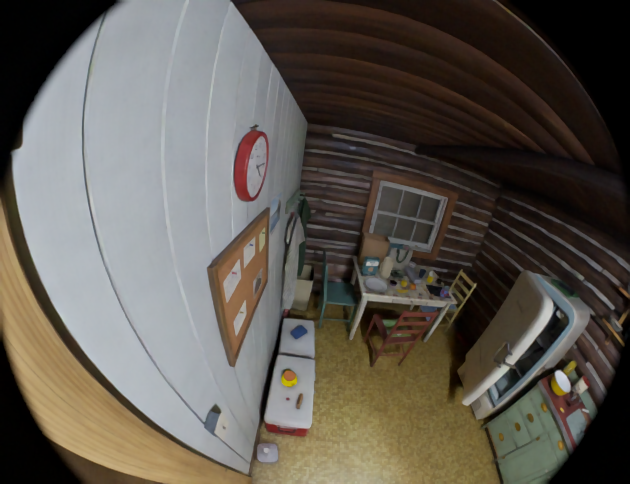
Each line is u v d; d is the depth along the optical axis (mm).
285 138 1060
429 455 1088
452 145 1330
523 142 545
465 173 2090
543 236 1369
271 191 986
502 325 1260
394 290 2045
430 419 1417
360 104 983
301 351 1776
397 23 230
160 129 205
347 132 2008
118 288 185
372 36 312
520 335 928
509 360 951
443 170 2093
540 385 758
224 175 456
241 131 484
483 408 1259
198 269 406
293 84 780
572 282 930
